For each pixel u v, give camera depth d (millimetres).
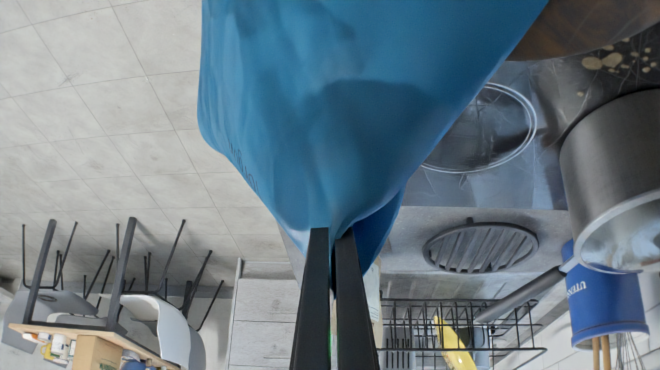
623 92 369
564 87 377
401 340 1053
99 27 1355
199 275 2946
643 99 355
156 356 2815
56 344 2328
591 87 371
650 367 637
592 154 391
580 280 631
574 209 423
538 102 401
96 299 3745
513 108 413
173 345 2499
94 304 3728
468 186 546
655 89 353
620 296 583
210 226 2713
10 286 3787
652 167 333
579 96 385
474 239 650
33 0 1216
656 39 304
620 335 584
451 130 452
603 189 373
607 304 587
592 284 611
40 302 2829
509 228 612
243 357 2846
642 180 337
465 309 928
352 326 71
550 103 400
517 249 678
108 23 1343
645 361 654
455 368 951
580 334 609
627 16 254
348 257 98
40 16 1282
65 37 1382
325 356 63
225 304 3635
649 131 343
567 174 439
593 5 268
